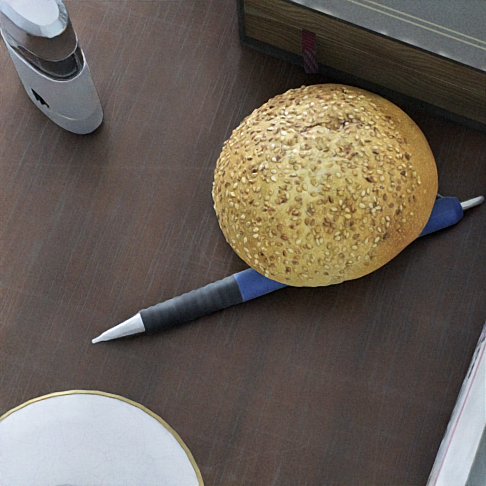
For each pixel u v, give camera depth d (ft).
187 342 1.310
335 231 1.217
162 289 1.333
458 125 1.391
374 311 1.314
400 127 1.276
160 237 1.355
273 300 1.323
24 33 1.208
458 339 1.299
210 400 1.286
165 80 1.426
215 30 1.448
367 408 1.276
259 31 1.413
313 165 1.228
